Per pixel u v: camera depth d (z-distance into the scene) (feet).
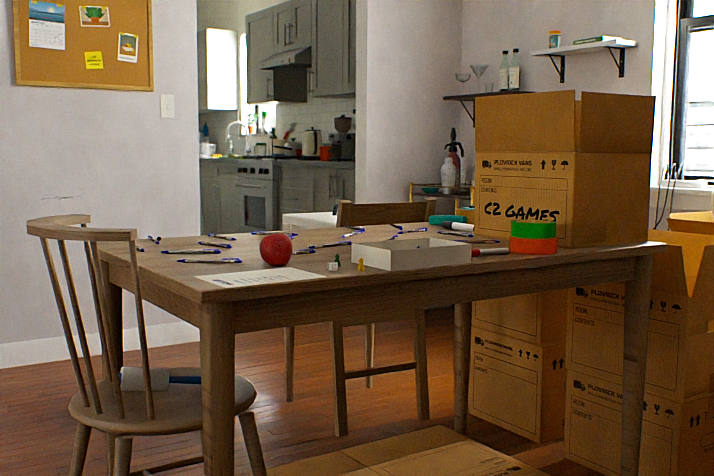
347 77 17.285
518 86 13.895
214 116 26.387
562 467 7.858
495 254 5.769
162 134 12.328
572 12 13.141
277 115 22.519
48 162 11.416
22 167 11.225
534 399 8.509
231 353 4.489
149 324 12.515
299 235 7.038
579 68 13.084
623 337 7.379
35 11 11.078
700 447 7.122
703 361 7.032
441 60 15.310
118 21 11.739
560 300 8.450
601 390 7.638
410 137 15.071
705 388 7.097
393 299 5.168
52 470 7.721
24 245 11.344
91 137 11.723
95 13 11.538
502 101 6.695
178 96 12.413
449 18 15.319
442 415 9.387
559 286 6.066
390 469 7.317
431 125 15.330
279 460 8.001
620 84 12.404
